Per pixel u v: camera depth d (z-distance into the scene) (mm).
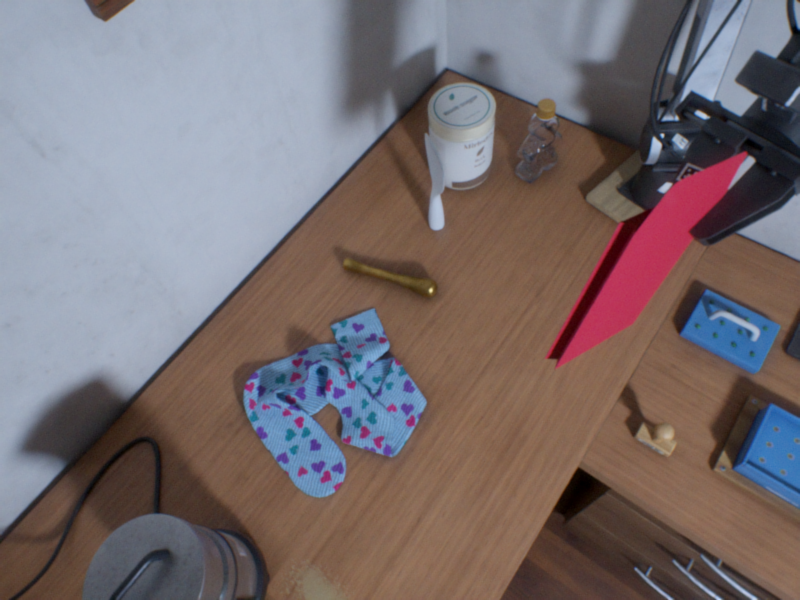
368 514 780
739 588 879
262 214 945
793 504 818
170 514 804
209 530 665
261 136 849
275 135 873
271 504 798
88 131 622
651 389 927
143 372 899
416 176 1055
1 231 599
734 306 960
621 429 901
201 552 576
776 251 1042
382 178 1060
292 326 929
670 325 976
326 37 857
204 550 582
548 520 1584
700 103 483
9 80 533
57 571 782
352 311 932
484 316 906
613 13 888
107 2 551
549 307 903
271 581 751
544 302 908
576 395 832
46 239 646
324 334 917
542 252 952
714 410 901
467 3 1046
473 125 900
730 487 846
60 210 642
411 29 1029
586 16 920
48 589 772
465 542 752
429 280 911
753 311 974
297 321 933
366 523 774
